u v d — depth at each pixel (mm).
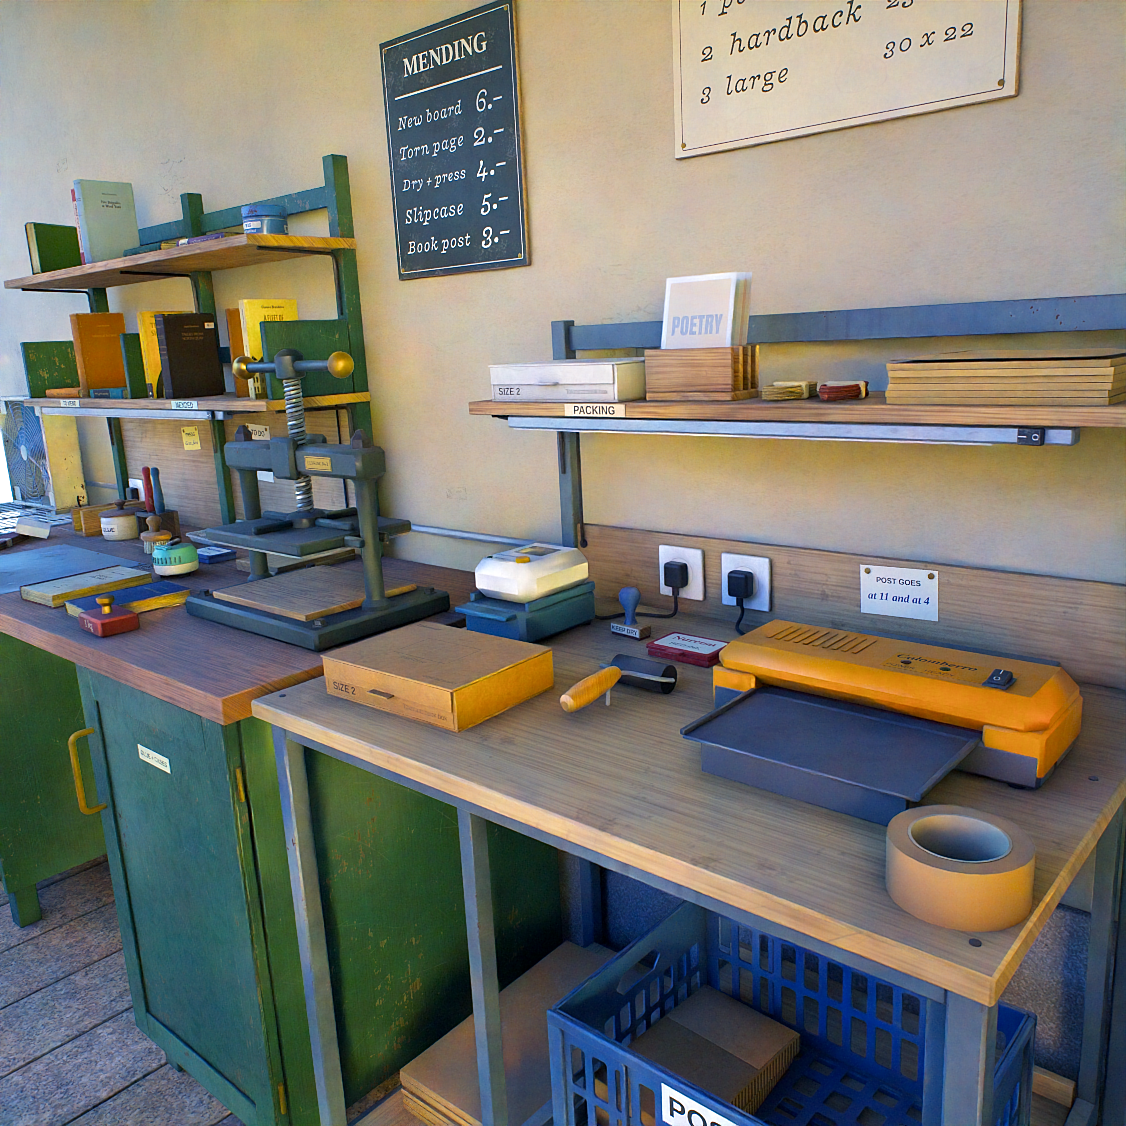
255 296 2330
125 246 2356
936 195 1269
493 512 1937
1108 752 1023
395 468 2112
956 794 949
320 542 1538
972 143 1228
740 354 1275
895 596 1355
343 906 1540
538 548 1556
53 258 2500
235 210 2234
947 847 820
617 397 1363
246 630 1617
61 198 2889
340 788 1510
